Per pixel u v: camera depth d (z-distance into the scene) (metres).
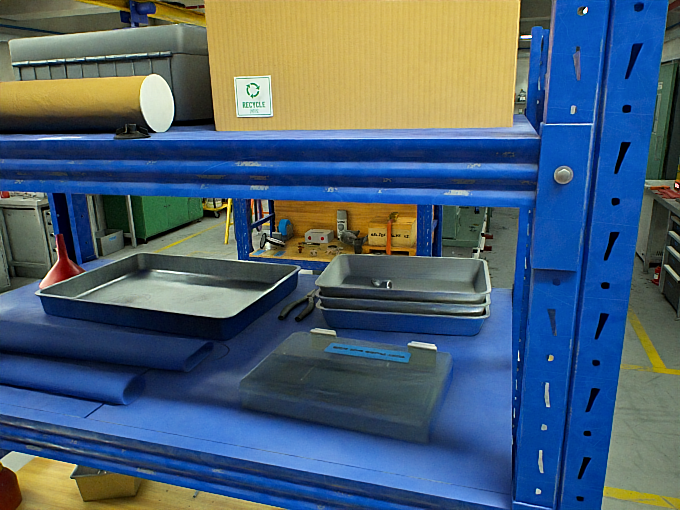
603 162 0.444
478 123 0.636
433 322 0.963
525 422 0.528
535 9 6.522
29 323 1.076
